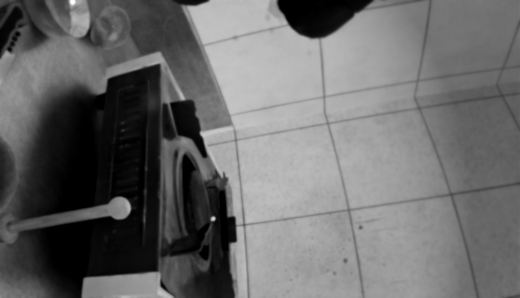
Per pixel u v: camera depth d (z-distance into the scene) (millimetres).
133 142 372
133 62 424
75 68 417
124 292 309
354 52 586
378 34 540
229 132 827
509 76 534
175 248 357
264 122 792
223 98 740
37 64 350
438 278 515
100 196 364
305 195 690
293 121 764
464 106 588
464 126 576
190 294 395
